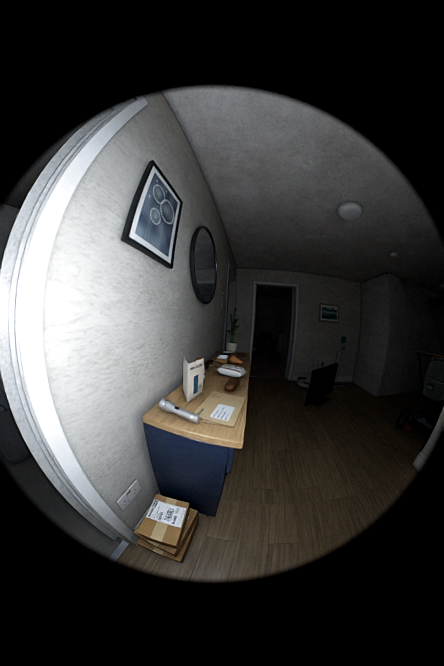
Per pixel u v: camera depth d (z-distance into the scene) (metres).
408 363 1.389
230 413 0.524
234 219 1.436
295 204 0.998
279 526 0.369
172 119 0.256
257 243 1.945
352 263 1.749
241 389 0.755
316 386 1.826
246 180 0.833
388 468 0.398
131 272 0.416
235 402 0.610
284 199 0.973
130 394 0.448
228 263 2.071
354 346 2.514
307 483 0.655
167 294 0.648
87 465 0.226
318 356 2.769
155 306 0.571
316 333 2.759
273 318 6.091
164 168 0.402
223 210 1.287
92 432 0.276
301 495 0.564
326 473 0.688
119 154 0.193
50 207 0.115
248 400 2.137
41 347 0.167
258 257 2.437
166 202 0.478
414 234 0.454
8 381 0.123
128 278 0.408
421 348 1.237
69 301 0.233
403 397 1.299
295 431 1.336
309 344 2.812
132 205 0.326
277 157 0.538
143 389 0.520
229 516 0.492
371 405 1.466
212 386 0.780
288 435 1.287
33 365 0.148
